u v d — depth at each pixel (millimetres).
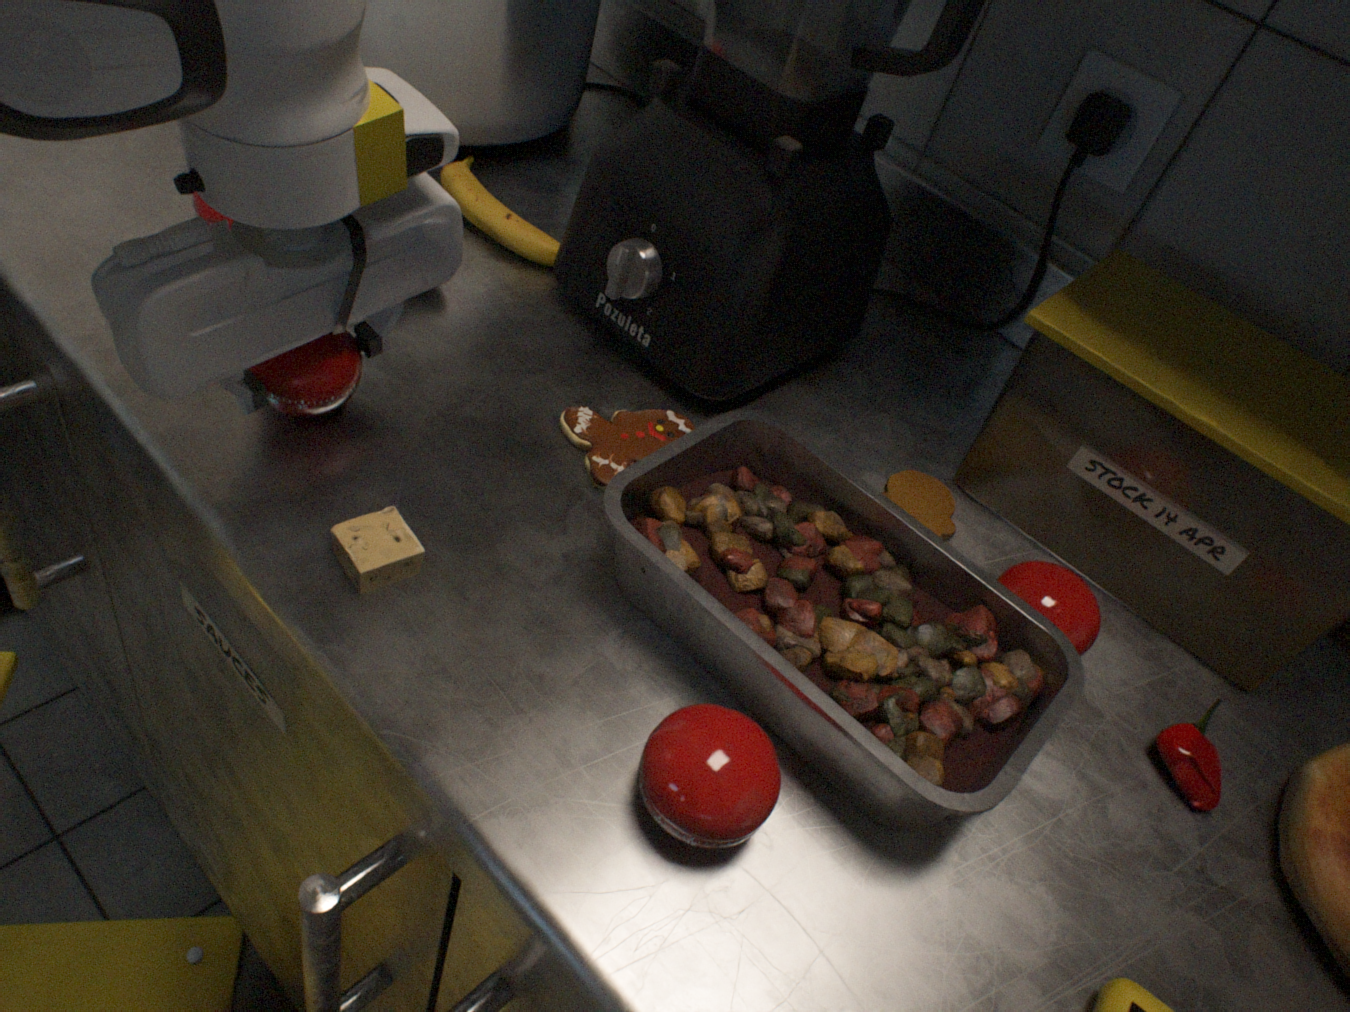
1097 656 638
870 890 481
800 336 726
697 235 649
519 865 446
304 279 503
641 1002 418
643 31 1048
